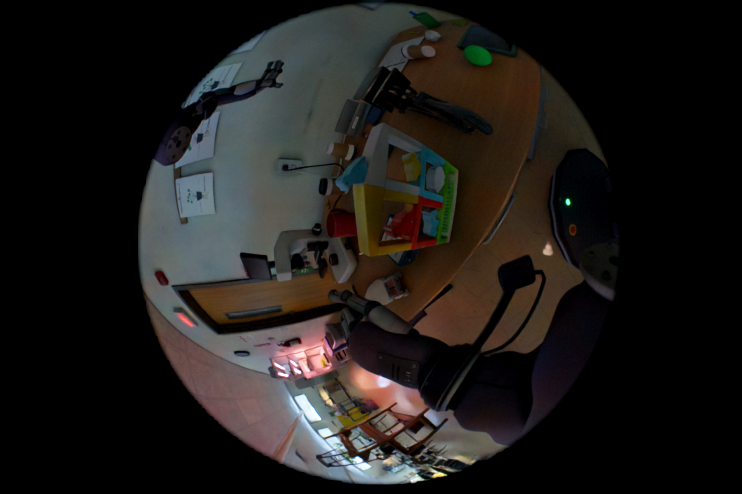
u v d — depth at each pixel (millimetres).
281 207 666
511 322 620
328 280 1500
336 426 2946
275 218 680
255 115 290
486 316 779
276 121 375
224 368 826
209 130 159
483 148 181
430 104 177
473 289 873
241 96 78
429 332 1177
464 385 52
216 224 442
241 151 357
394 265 388
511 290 65
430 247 299
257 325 1170
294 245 507
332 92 405
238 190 454
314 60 222
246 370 1618
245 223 572
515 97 82
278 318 1381
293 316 1501
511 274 65
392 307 408
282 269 408
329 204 708
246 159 398
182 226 254
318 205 798
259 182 510
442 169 206
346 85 403
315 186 712
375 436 666
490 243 771
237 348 1098
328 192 491
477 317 834
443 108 160
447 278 272
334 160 674
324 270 497
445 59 136
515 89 69
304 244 545
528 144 111
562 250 330
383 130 119
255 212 582
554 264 412
